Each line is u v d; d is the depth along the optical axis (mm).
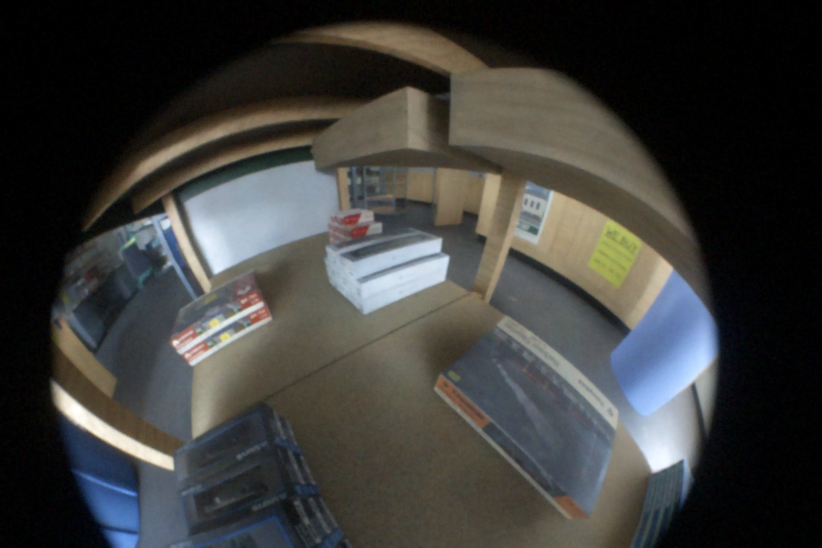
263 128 301
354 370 386
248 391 351
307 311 521
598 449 185
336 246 487
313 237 1040
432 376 373
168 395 528
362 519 214
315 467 264
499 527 187
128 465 245
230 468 176
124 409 135
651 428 311
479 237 1541
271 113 183
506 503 211
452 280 1010
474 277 1047
